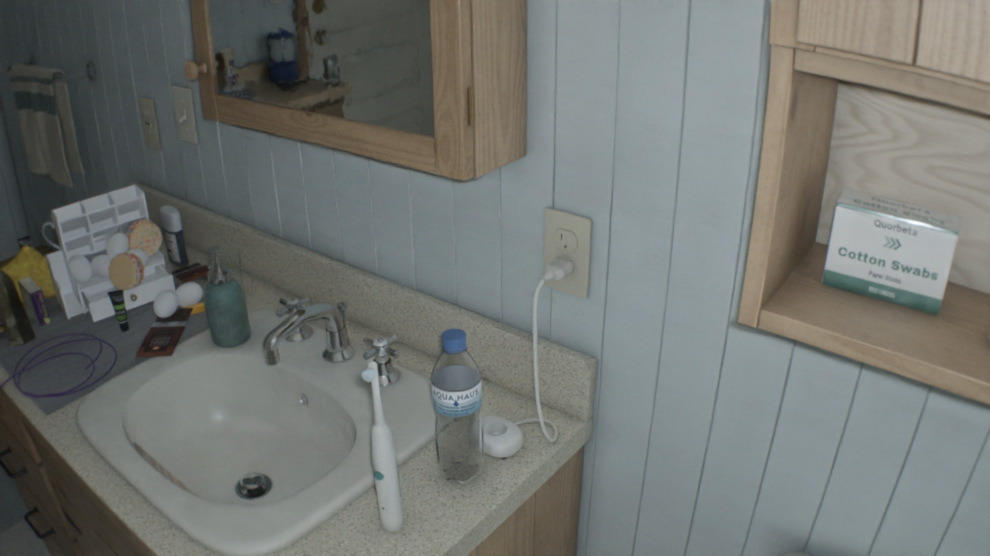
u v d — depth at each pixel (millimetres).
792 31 532
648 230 922
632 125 879
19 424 1208
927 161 671
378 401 815
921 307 645
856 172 724
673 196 882
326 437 1170
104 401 1099
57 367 1195
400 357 1237
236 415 1258
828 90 669
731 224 849
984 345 590
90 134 1820
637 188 909
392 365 1156
